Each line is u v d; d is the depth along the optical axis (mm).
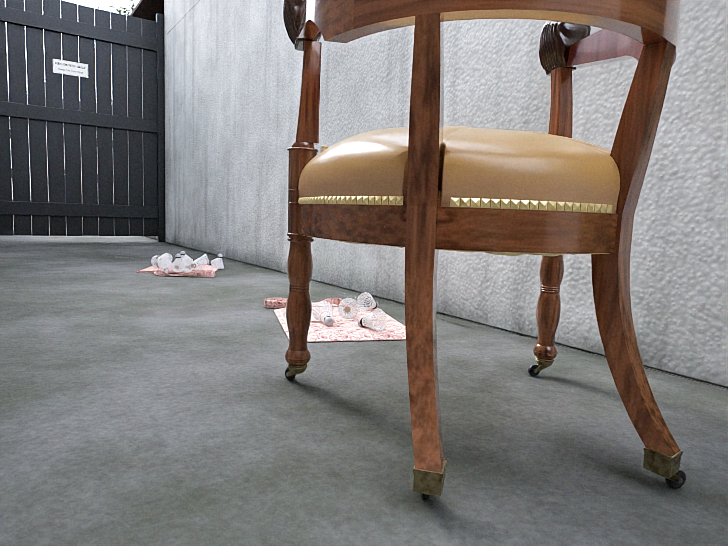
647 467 668
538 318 1122
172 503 598
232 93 3370
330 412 887
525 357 1287
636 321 1250
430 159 645
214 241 3754
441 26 614
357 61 2186
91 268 2718
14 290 1969
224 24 3448
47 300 1795
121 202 4679
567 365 1230
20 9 4109
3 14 4038
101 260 3117
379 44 2056
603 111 1301
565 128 1062
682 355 1167
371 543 539
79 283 2199
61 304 1734
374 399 957
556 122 1061
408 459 727
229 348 1268
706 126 1113
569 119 1061
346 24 675
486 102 1613
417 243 670
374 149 727
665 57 672
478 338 1471
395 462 717
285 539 540
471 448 769
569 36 1041
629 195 711
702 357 1134
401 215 688
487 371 1158
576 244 685
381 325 1487
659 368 1210
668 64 682
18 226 4266
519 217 660
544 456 752
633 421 687
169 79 4604
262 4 2946
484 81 1617
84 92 4421
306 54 946
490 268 1622
